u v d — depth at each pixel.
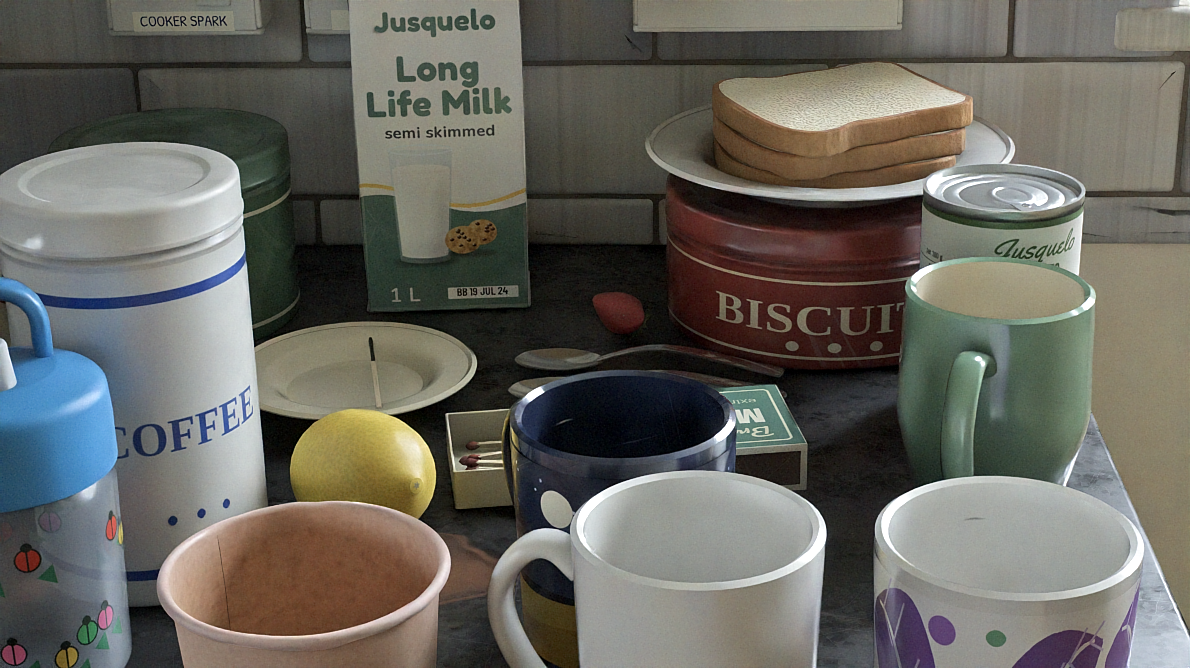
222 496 0.788
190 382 0.763
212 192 0.751
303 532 0.717
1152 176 1.148
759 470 0.871
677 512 0.680
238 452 0.791
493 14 1.027
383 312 1.086
